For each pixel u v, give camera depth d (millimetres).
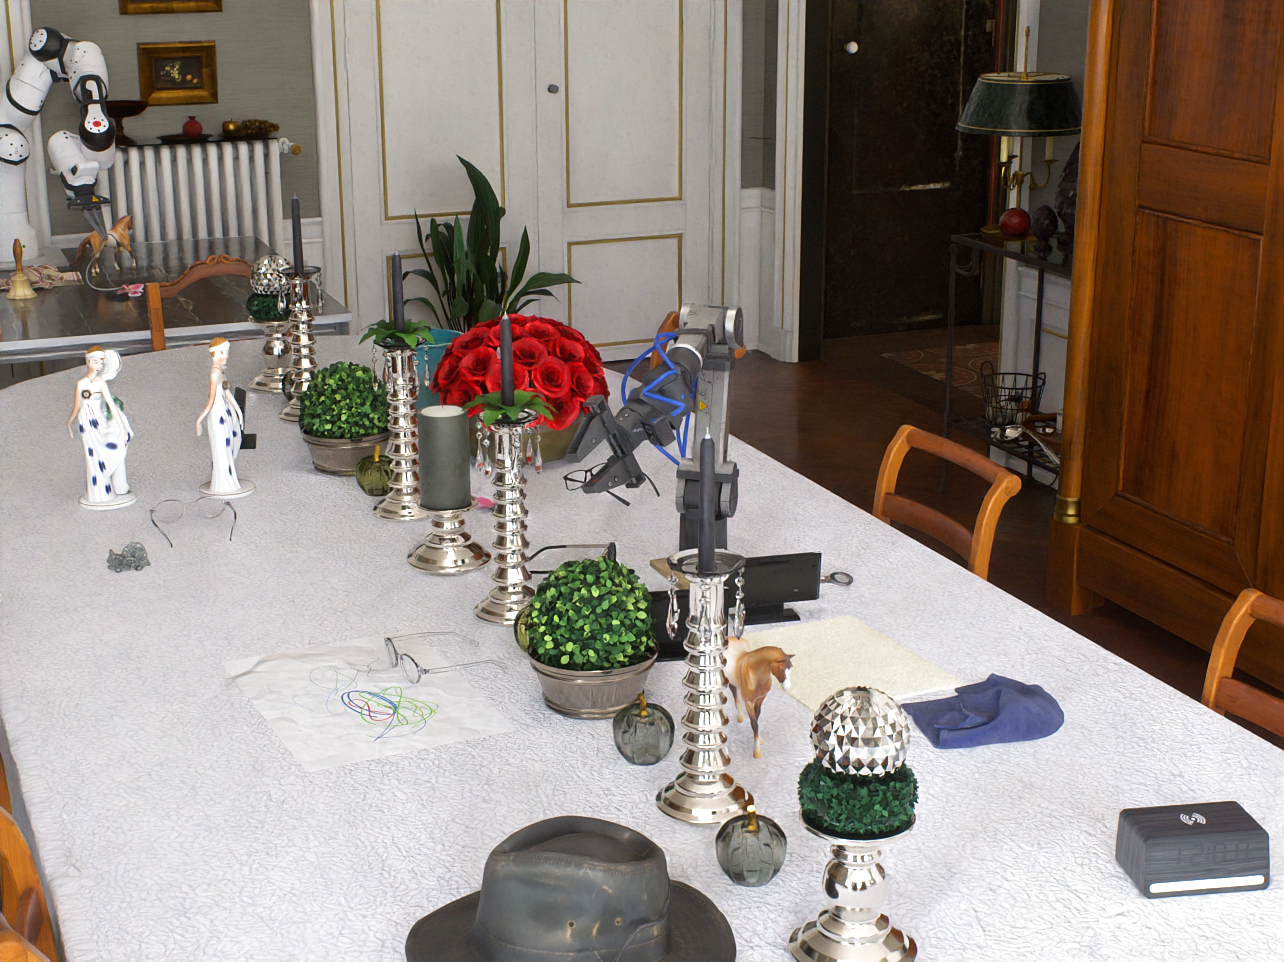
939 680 2807
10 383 6994
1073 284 4918
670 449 3971
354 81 7168
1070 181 5681
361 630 3020
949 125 8174
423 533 3471
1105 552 4957
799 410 7141
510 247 7576
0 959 1845
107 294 5414
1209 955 2092
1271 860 2292
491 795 2470
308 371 4183
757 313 8052
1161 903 2199
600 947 2015
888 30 7945
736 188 7836
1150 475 4794
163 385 4510
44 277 5522
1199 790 2468
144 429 4145
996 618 3044
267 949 2112
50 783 2502
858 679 2812
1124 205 4742
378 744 2618
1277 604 2695
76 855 2315
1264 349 4338
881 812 1990
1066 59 5915
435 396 4186
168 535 3468
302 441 4049
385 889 2239
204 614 3090
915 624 3029
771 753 2584
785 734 2642
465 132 7384
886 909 2189
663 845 2338
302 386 4186
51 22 6713
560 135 7529
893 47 7975
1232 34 4332
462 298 6921
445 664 2886
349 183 7265
